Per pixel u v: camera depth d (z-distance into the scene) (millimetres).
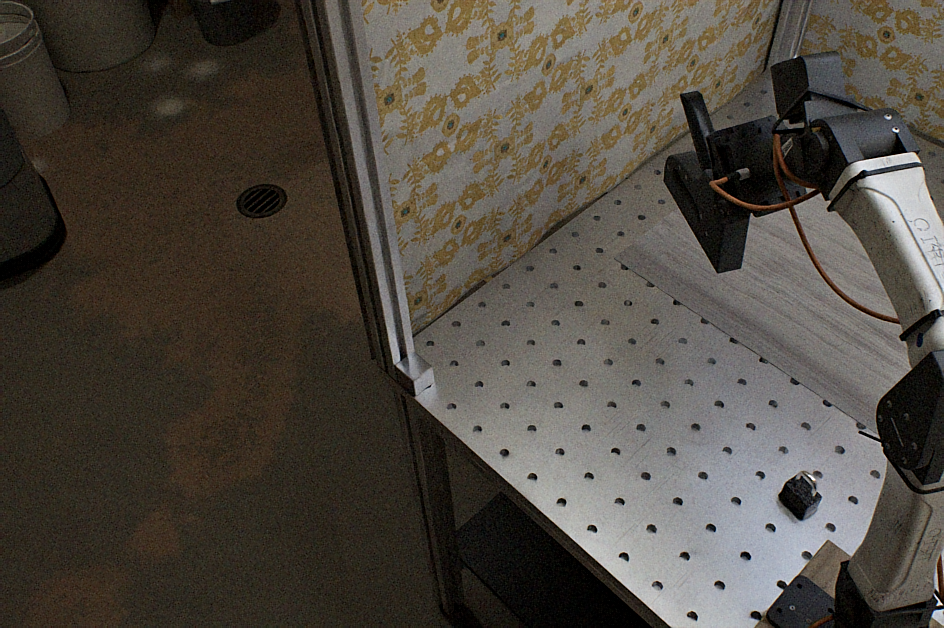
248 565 2002
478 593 1946
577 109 1283
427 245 1192
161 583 1980
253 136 2986
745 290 1328
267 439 2215
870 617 855
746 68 1602
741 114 1599
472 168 1177
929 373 667
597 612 1675
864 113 780
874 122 769
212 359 2382
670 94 1456
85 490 2136
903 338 720
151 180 2856
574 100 1265
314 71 893
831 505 1100
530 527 1790
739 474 1131
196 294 2534
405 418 1343
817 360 1242
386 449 2188
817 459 1142
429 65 1003
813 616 991
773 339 1267
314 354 2384
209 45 3341
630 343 1286
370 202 987
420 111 1034
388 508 2084
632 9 1233
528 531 1785
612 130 1379
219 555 2019
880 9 1473
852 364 1236
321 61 859
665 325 1291
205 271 2591
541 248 1397
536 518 1164
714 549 1067
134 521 2080
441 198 1158
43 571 2006
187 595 1961
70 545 2045
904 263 711
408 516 2070
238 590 1965
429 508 1525
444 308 1312
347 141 916
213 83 3185
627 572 1051
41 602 1959
